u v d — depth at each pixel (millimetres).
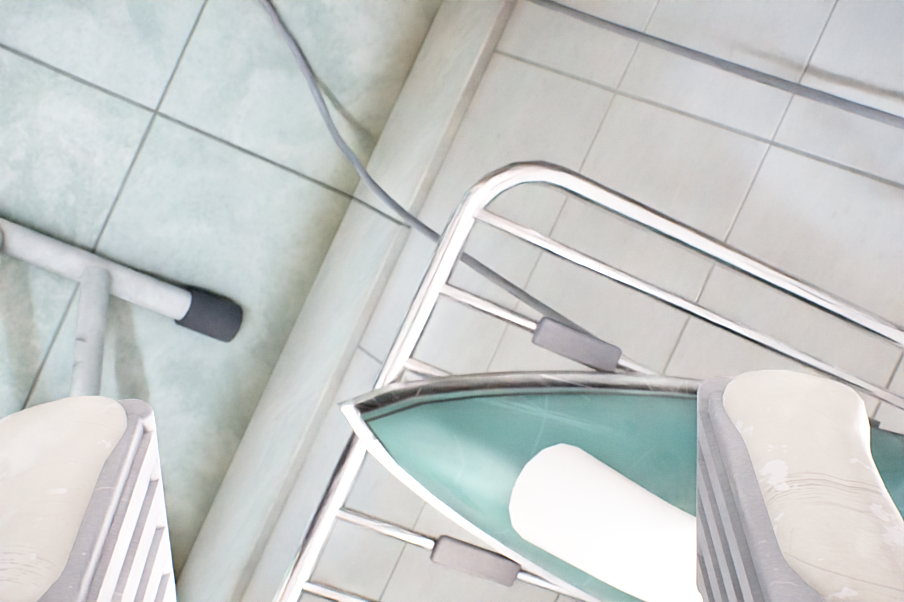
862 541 145
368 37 1639
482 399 758
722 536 160
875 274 1122
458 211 768
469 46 1589
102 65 1552
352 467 773
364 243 1620
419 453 736
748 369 1185
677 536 690
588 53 1456
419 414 746
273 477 1609
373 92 1653
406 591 1406
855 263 1139
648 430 765
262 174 1630
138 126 1577
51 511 153
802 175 1206
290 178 1641
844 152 1181
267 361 1674
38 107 1540
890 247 1119
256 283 1652
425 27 1657
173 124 1588
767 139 1248
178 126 1590
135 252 1602
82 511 154
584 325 1341
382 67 1650
